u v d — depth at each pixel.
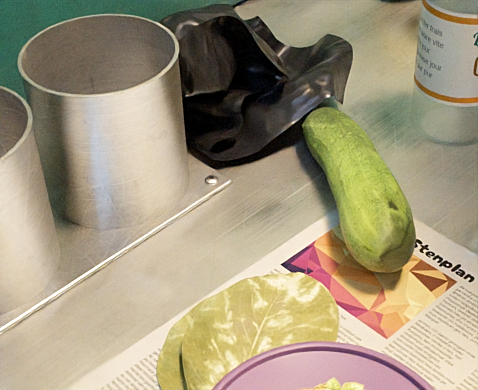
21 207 0.528
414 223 0.617
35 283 0.564
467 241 0.604
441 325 0.547
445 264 0.586
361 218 0.559
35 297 0.568
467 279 0.576
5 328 0.551
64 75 0.637
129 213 0.609
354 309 0.558
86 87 0.653
